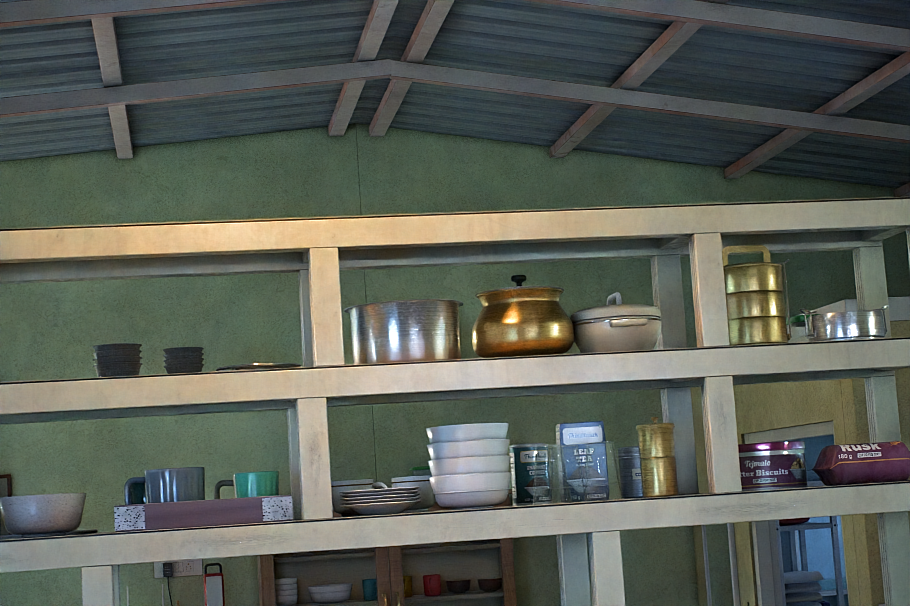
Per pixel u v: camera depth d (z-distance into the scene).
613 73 7.095
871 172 8.453
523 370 2.995
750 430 7.429
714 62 6.818
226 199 8.182
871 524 6.227
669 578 8.294
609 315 3.106
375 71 6.932
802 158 8.290
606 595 2.968
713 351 3.055
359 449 8.132
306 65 7.091
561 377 3.004
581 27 6.511
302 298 3.210
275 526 2.892
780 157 8.303
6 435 7.878
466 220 3.013
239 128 8.080
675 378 3.039
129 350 3.084
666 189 8.544
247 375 2.916
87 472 7.916
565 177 8.467
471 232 3.011
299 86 6.911
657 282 3.328
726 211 3.092
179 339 8.061
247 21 6.325
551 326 3.077
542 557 8.207
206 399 2.900
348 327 8.198
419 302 3.032
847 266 8.647
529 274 8.375
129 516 2.872
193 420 8.024
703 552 8.183
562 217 3.042
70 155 8.089
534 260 3.298
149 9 5.582
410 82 7.312
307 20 6.437
